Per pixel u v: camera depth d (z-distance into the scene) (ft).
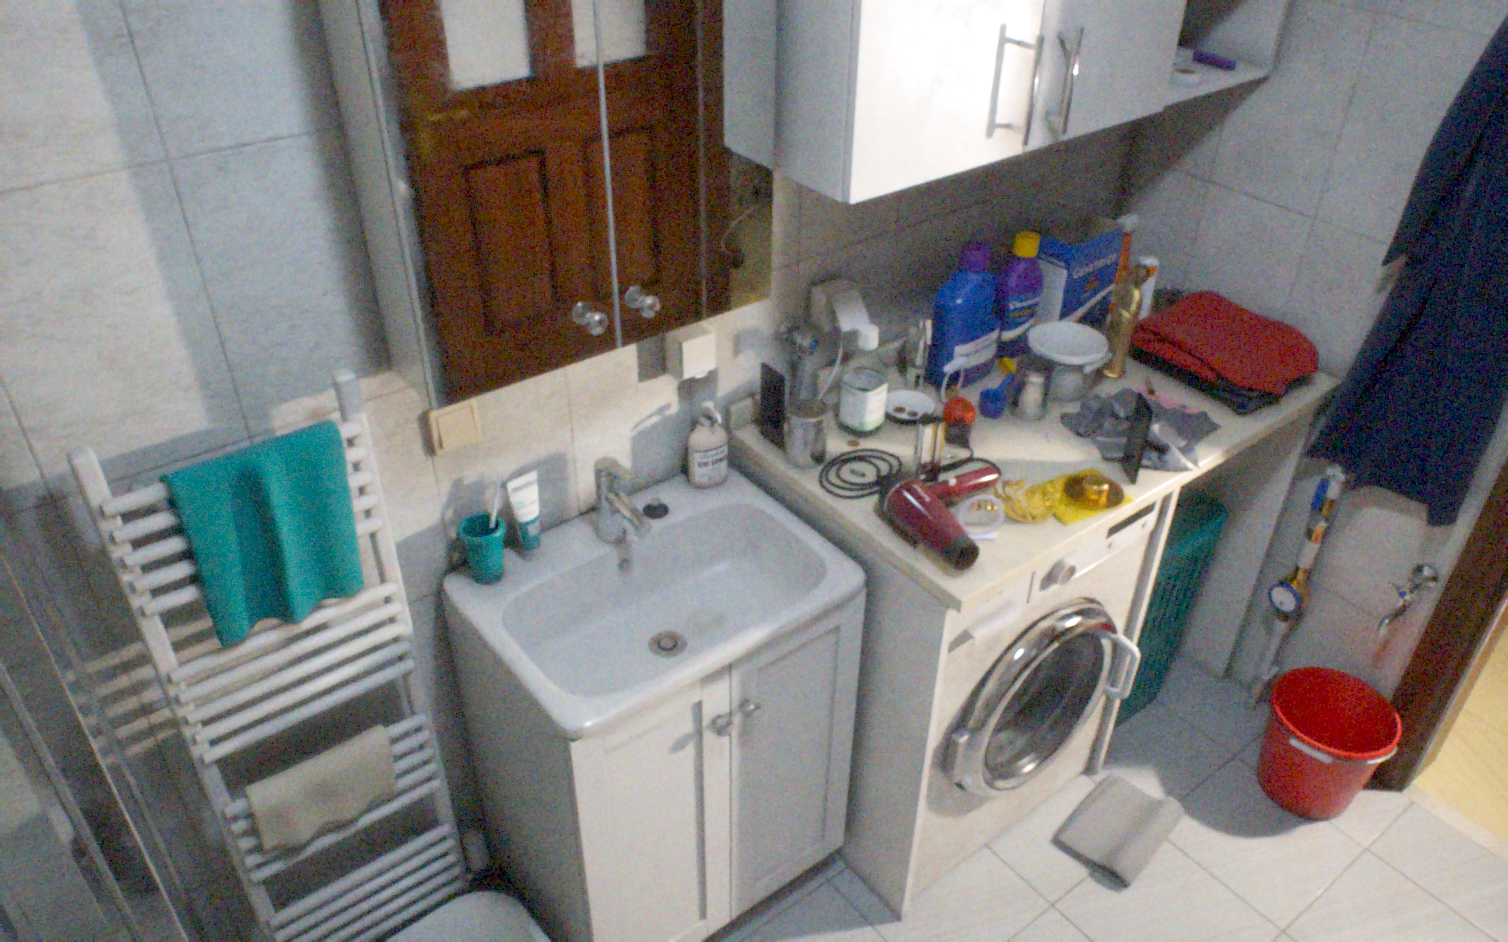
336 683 5.861
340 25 4.481
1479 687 9.607
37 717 2.456
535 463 6.424
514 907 6.883
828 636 6.520
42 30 4.082
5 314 4.433
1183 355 7.620
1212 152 8.076
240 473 4.963
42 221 4.362
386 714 6.617
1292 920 7.782
